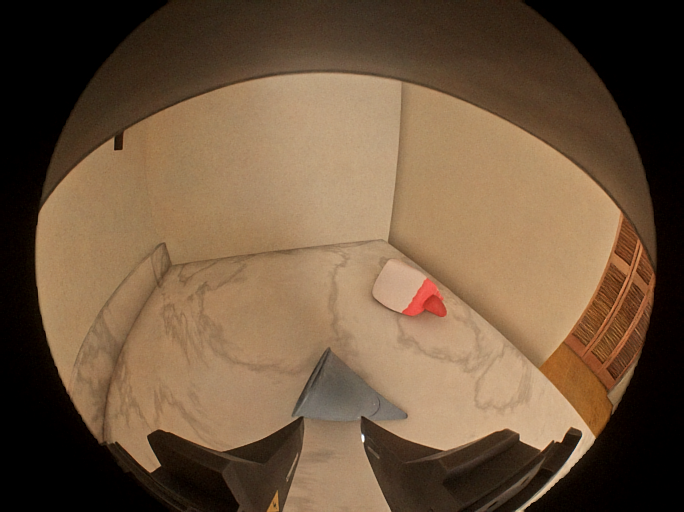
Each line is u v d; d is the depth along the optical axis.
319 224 0.431
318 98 0.297
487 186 0.222
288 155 0.337
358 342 0.207
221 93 0.219
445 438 0.096
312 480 0.068
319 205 0.410
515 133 0.149
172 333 0.171
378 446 0.051
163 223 0.283
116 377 0.068
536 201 0.151
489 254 0.239
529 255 0.173
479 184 0.235
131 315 0.154
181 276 0.290
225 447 0.077
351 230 0.469
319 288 0.299
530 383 0.116
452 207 0.298
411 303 0.240
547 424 0.054
